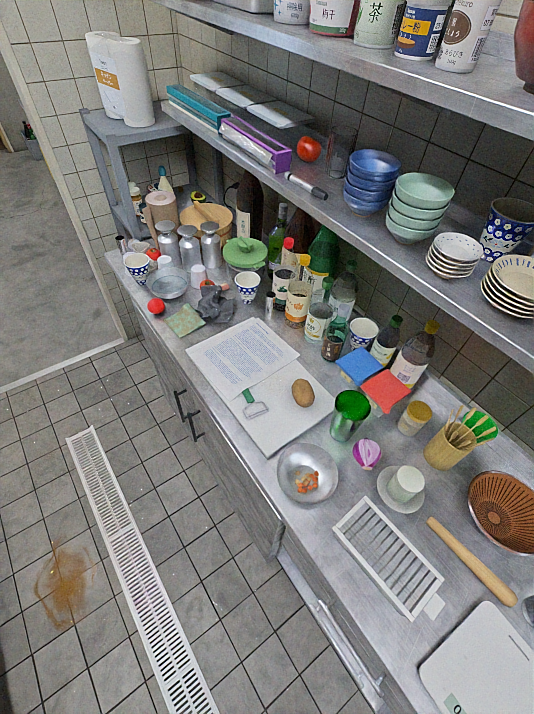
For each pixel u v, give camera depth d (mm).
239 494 1210
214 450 1247
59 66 1233
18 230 2960
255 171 910
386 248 696
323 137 979
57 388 2001
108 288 1927
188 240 1285
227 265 1415
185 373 1072
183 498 1654
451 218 782
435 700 623
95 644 1309
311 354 1140
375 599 729
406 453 938
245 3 760
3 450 1759
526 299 549
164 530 1563
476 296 615
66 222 3070
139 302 1256
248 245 1224
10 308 2381
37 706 1201
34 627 1331
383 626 701
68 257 2761
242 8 777
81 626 1340
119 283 1946
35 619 1346
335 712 1225
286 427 950
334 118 939
